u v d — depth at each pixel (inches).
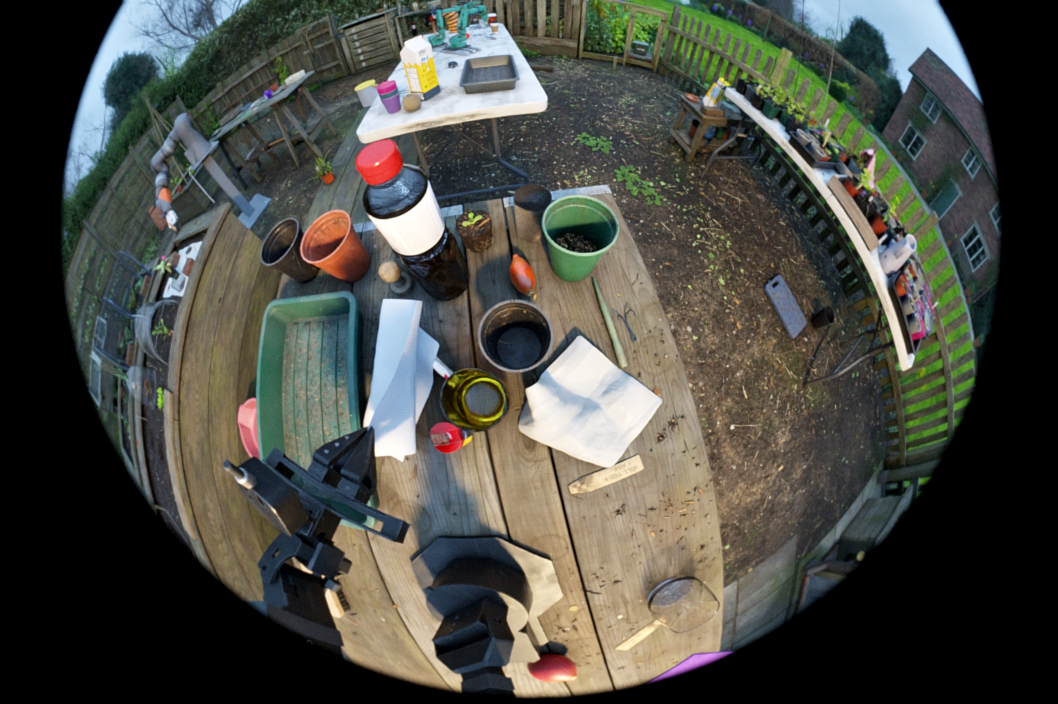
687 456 9.84
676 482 8.95
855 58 223.09
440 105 35.91
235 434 18.94
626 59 119.72
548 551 6.97
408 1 143.01
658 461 9.96
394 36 128.78
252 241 41.39
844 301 41.22
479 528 7.91
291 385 11.51
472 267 17.49
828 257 50.53
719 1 468.29
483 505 8.87
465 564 5.71
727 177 69.68
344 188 68.14
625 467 9.95
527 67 44.51
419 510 8.26
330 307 14.32
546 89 100.00
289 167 78.47
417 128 34.79
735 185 67.57
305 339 13.65
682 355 41.07
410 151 76.54
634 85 106.42
